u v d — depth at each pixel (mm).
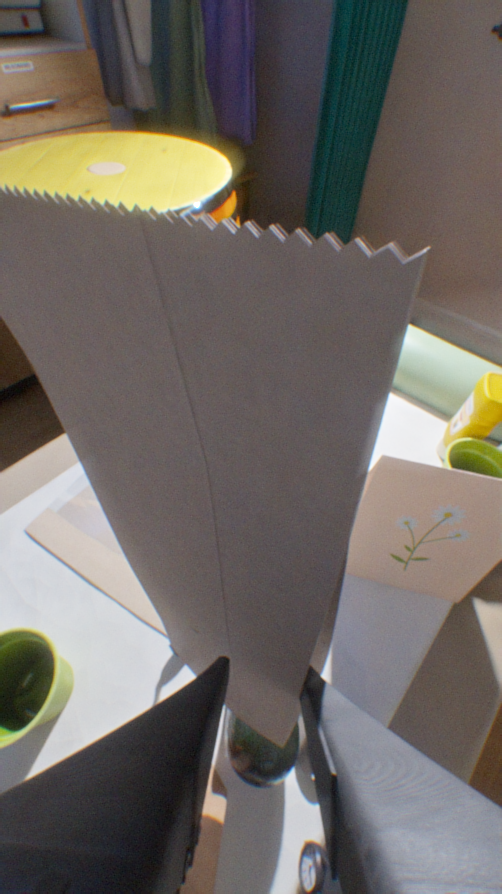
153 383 65
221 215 701
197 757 79
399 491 361
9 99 992
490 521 357
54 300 68
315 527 63
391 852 55
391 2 1243
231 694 215
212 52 1559
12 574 461
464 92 1347
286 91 1758
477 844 57
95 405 92
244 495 72
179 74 1442
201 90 1415
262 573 88
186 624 174
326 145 1408
